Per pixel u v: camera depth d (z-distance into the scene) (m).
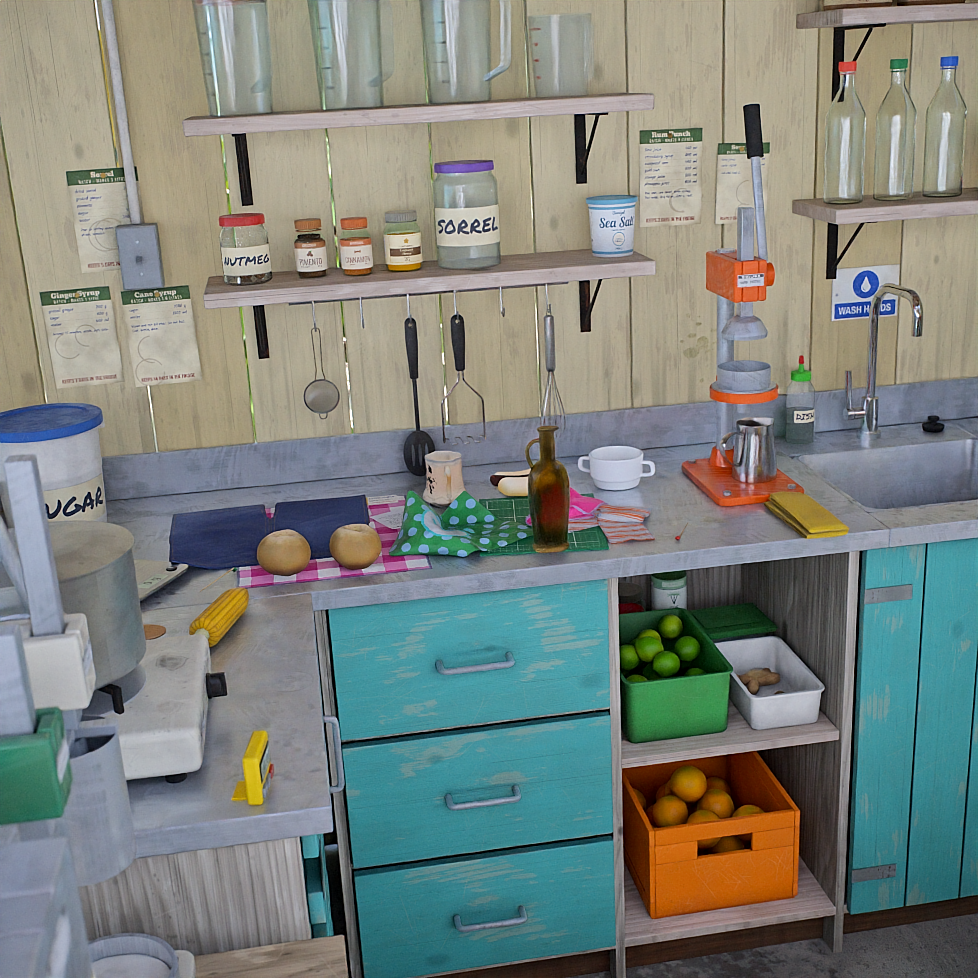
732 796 2.864
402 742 2.228
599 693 2.263
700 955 2.561
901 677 2.358
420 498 2.289
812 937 2.594
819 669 2.475
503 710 2.241
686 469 2.572
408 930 2.346
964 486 2.754
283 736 1.638
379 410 2.669
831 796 2.479
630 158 2.598
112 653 1.540
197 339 2.565
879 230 2.730
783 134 2.633
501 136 2.542
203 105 2.434
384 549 2.261
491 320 2.651
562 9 2.488
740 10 2.544
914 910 2.617
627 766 2.353
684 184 2.626
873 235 2.731
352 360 2.628
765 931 2.570
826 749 2.480
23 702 1.048
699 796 2.661
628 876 2.645
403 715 2.212
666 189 2.623
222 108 2.441
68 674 1.210
